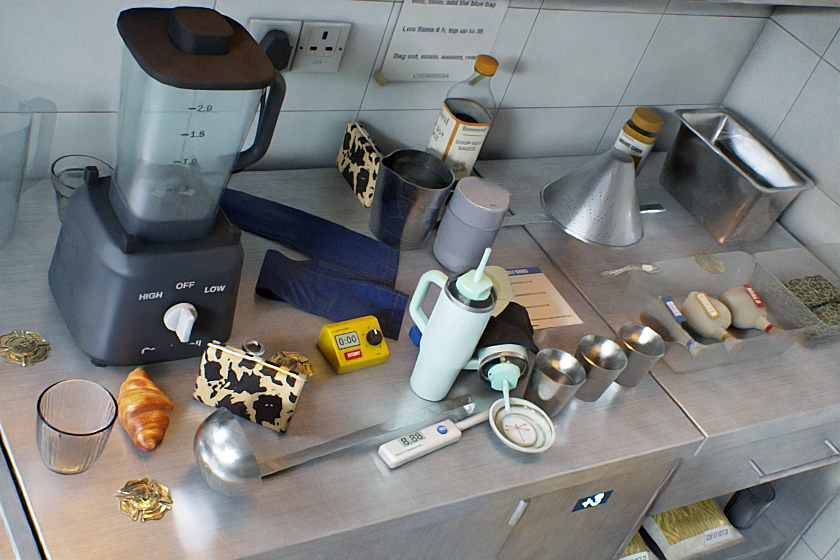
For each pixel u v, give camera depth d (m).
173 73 1.193
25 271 1.492
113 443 1.318
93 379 1.384
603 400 1.670
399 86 1.904
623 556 2.074
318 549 1.327
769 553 2.371
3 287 1.457
